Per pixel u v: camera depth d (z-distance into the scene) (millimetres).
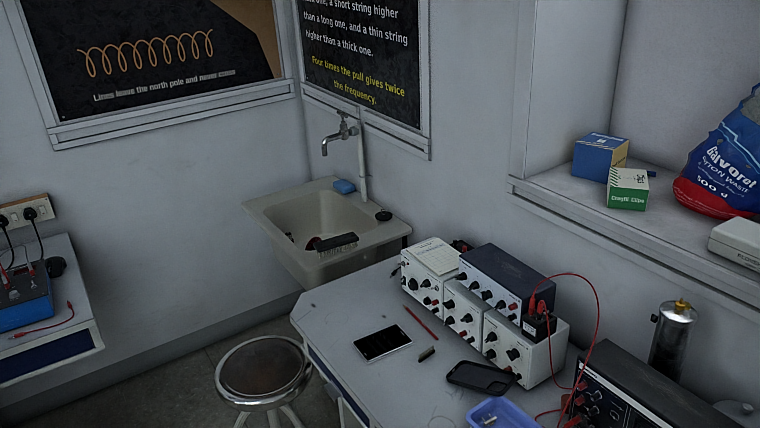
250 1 2065
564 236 1294
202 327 2477
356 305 1535
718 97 1201
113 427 2142
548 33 1212
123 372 2350
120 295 2218
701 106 1237
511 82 1291
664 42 1265
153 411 2201
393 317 1481
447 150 1577
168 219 2209
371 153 1957
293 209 2133
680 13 1216
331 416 2130
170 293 2332
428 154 1644
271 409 1572
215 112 2139
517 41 1230
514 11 1221
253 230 2435
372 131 1879
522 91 1261
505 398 1175
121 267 2178
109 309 2214
